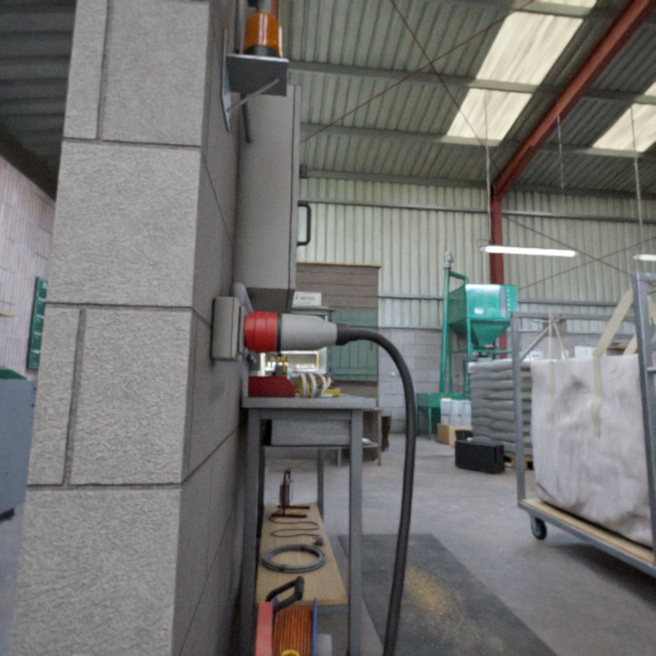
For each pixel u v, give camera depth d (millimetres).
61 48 2805
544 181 9704
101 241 636
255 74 924
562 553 2406
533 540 2606
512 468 4963
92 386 609
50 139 3723
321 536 1958
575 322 9495
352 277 5652
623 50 6674
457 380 8724
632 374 1970
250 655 1403
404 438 7705
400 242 9332
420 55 6740
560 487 2381
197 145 671
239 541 1718
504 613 1742
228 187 1027
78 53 669
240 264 1170
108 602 575
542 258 9648
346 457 5343
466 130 8226
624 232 9959
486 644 1529
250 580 1431
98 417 604
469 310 7823
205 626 878
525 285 9480
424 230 9391
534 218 9728
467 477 4418
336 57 6767
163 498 600
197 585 767
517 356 2830
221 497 1080
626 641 1570
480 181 9657
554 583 2031
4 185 3350
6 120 3434
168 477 604
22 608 564
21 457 2922
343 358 5415
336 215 9253
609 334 2149
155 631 577
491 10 6087
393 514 3090
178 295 638
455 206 9577
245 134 1192
